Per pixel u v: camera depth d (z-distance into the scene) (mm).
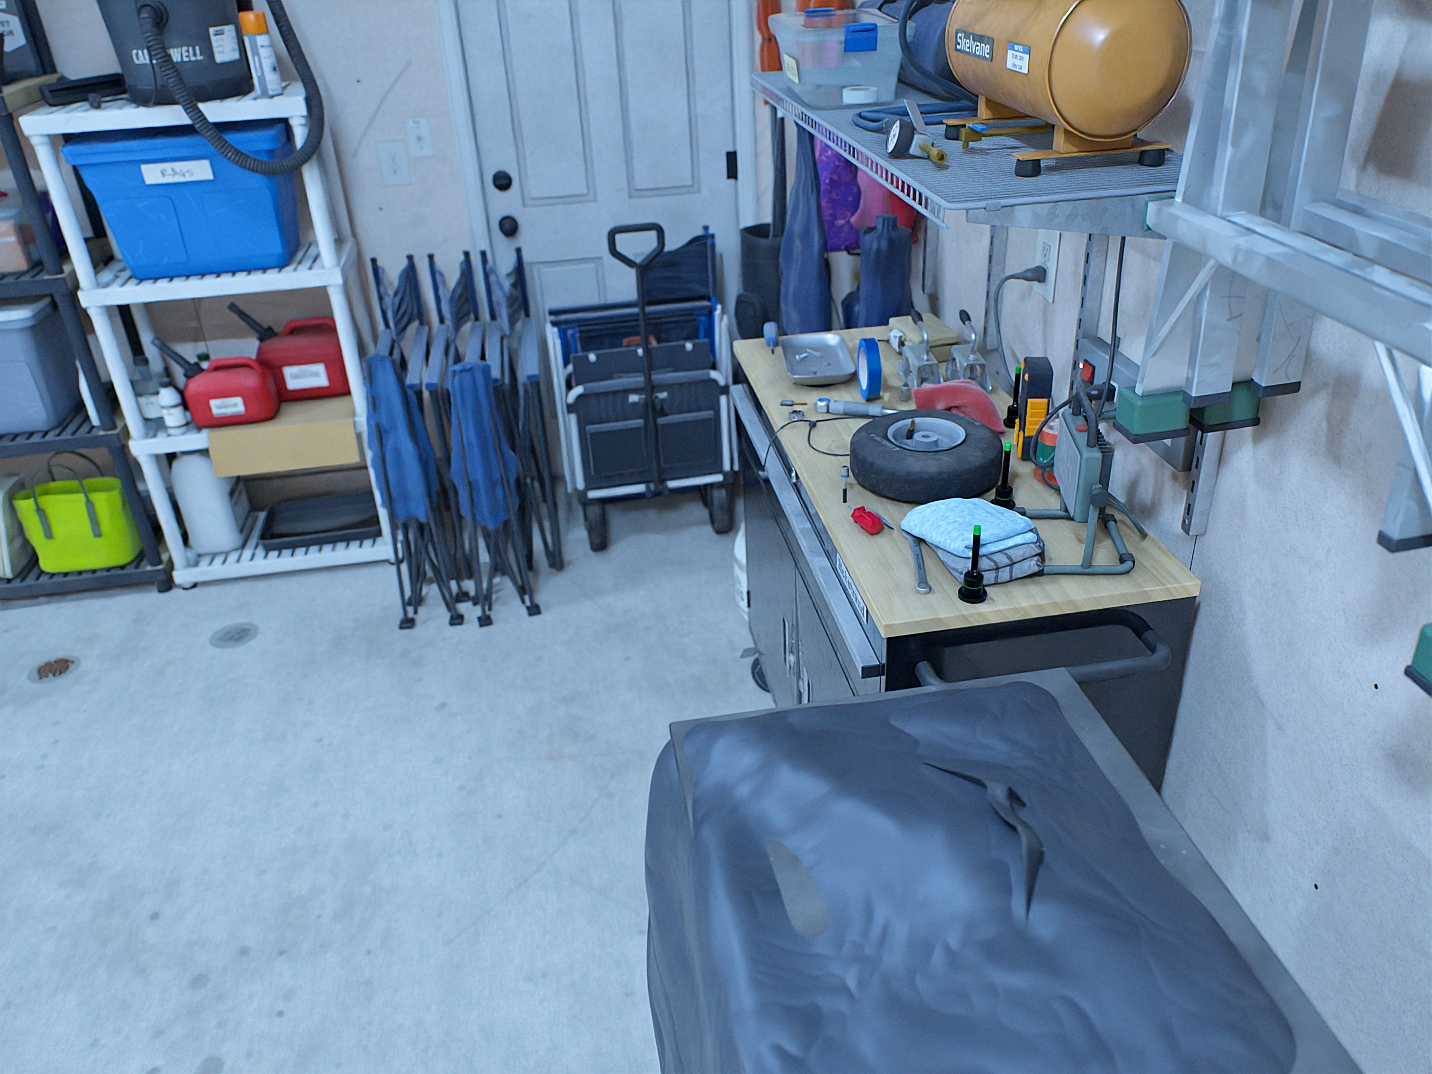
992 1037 906
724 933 1016
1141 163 1521
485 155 3549
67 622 3435
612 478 3553
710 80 3549
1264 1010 921
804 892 1063
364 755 2826
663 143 3621
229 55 2945
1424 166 1189
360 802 2676
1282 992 944
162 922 2382
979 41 1591
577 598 3419
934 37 1980
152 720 2991
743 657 2921
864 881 1057
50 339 3281
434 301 3587
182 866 2521
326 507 3834
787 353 2421
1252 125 1195
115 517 3453
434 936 2316
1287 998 939
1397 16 1201
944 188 1461
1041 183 1465
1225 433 1609
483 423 3060
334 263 3159
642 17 3431
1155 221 1300
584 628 3276
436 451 4001
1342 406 1360
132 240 3064
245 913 2393
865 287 2680
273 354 3420
